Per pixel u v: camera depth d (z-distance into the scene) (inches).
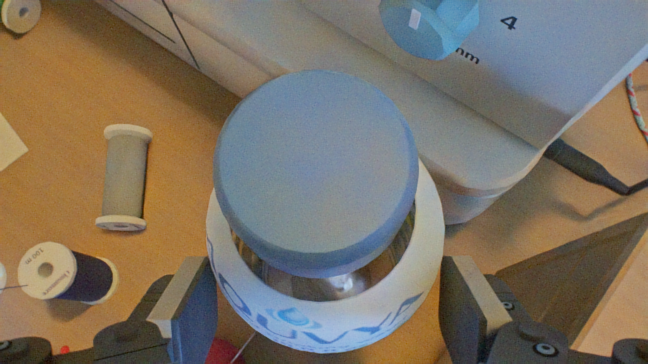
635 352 3.83
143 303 5.03
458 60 7.19
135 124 12.39
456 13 5.78
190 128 12.30
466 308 4.75
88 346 11.20
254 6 8.88
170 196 11.92
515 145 8.09
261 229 3.27
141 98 12.54
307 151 3.37
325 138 3.39
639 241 5.42
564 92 6.39
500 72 6.84
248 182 3.34
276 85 3.50
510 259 11.25
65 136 12.39
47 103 12.62
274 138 3.40
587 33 5.40
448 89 8.03
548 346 3.87
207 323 5.48
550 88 6.49
